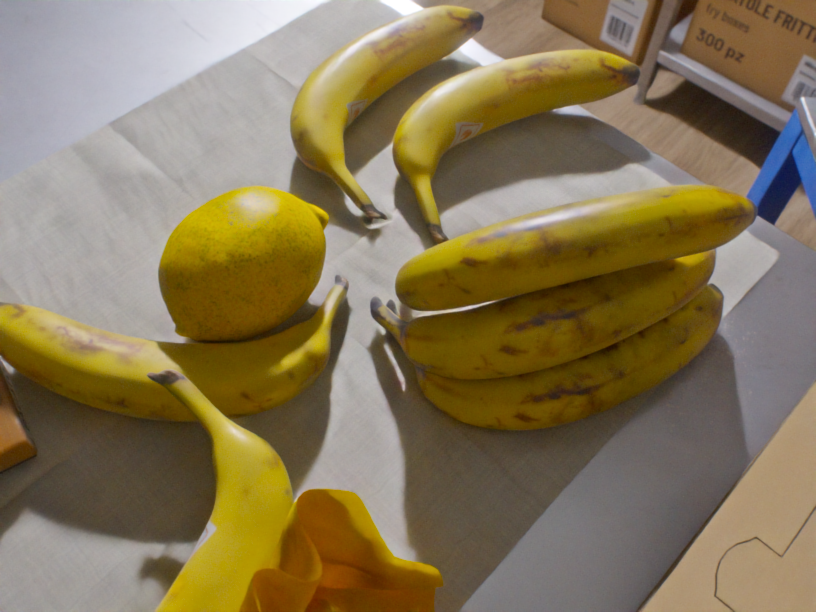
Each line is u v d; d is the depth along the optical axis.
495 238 0.349
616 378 0.384
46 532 0.368
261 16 0.590
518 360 0.358
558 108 0.530
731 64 1.681
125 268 0.455
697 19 1.671
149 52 0.562
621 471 0.397
